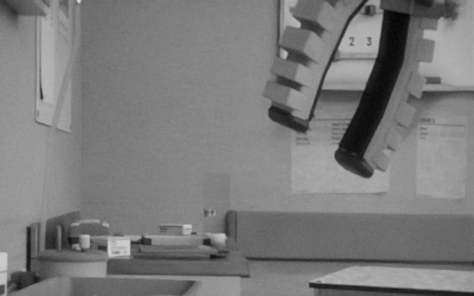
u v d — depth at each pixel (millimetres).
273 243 3067
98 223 2430
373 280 2039
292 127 502
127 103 3091
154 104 3091
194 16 3090
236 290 2096
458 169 3087
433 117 3088
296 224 3066
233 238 3065
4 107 1848
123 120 3091
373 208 3089
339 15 501
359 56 3067
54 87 2461
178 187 3091
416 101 3089
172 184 3091
